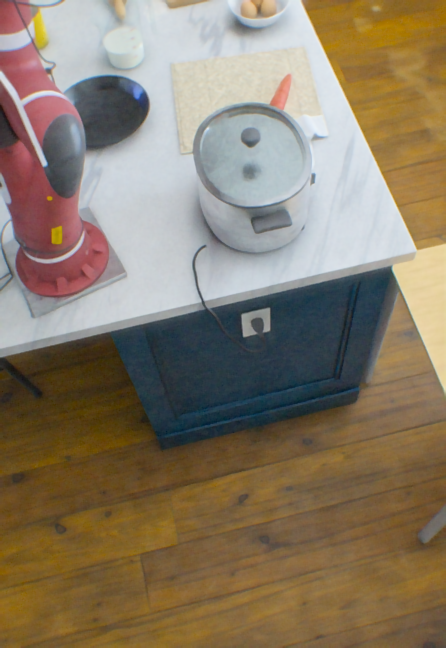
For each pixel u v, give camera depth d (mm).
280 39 1849
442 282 1675
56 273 1453
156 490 2199
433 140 2840
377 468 2186
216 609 2014
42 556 2121
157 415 2028
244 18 1812
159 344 1676
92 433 2308
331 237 1521
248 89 1758
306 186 1392
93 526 2156
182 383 1904
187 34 1884
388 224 1528
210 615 2007
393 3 3276
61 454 2279
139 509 2173
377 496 2143
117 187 1633
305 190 1397
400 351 2381
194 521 2143
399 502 2130
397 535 2082
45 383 2411
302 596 2016
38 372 2434
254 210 1360
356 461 2202
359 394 2313
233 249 1523
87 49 1881
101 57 1861
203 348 1749
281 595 2021
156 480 2215
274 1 1895
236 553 2087
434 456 2193
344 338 1873
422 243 2594
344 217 1545
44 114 1217
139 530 2140
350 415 2279
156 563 2089
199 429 2177
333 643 1950
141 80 1807
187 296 1471
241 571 2061
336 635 1959
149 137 1705
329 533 2098
